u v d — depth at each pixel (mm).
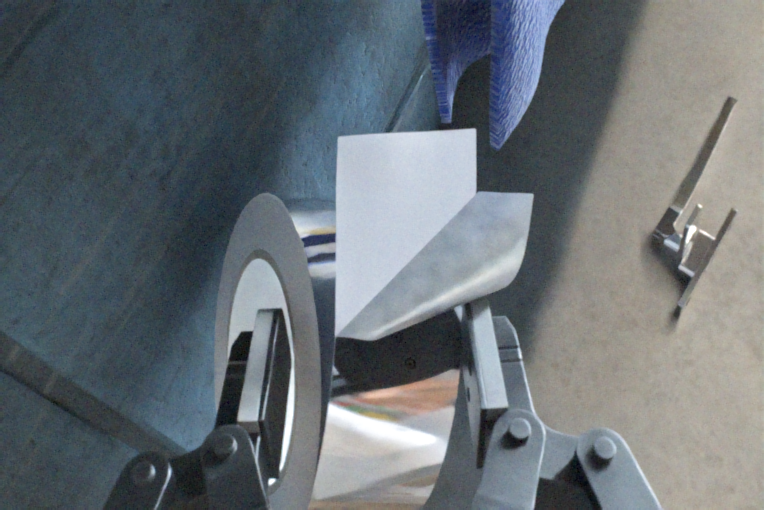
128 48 198
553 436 136
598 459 125
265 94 270
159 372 251
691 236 341
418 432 172
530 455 127
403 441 170
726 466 297
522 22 210
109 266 213
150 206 225
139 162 215
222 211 263
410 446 172
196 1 220
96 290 210
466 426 341
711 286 346
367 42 339
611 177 399
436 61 243
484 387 143
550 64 462
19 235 178
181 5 214
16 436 193
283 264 183
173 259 243
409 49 387
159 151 222
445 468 332
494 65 215
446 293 157
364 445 163
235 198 269
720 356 325
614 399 328
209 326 274
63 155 185
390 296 156
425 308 155
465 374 169
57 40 174
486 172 425
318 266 168
